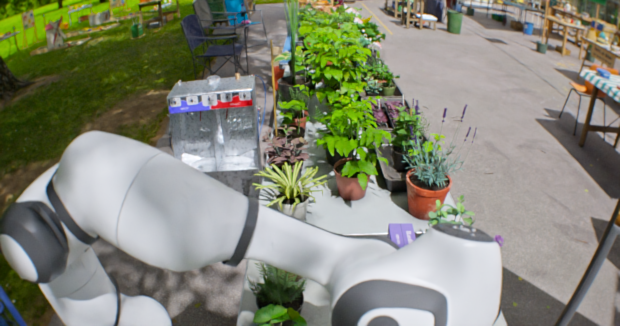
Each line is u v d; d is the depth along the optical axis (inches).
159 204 13.12
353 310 13.24
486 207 95.96
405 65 202.67
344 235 18.81
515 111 151.57
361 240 18.14
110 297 21.27
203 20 196.53
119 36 333.70
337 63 65.22
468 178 107.80
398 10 340.92
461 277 13.12
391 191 54.19
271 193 54.68
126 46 284.52
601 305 64.24
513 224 89.56
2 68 200.11
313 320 36.50
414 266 13.61
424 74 189.73
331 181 56.91
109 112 159.58
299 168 49.50
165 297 73.45
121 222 13.08
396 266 13.82
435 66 203.09
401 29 291.65
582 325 61.12
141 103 165.73
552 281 72.33
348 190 51.64
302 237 17.75
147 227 13.07
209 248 14.63
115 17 462.52
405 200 52.59
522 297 69.83
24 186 109.45
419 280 13.42
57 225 14.14
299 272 18.14
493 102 159.38
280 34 273.74
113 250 84.76
